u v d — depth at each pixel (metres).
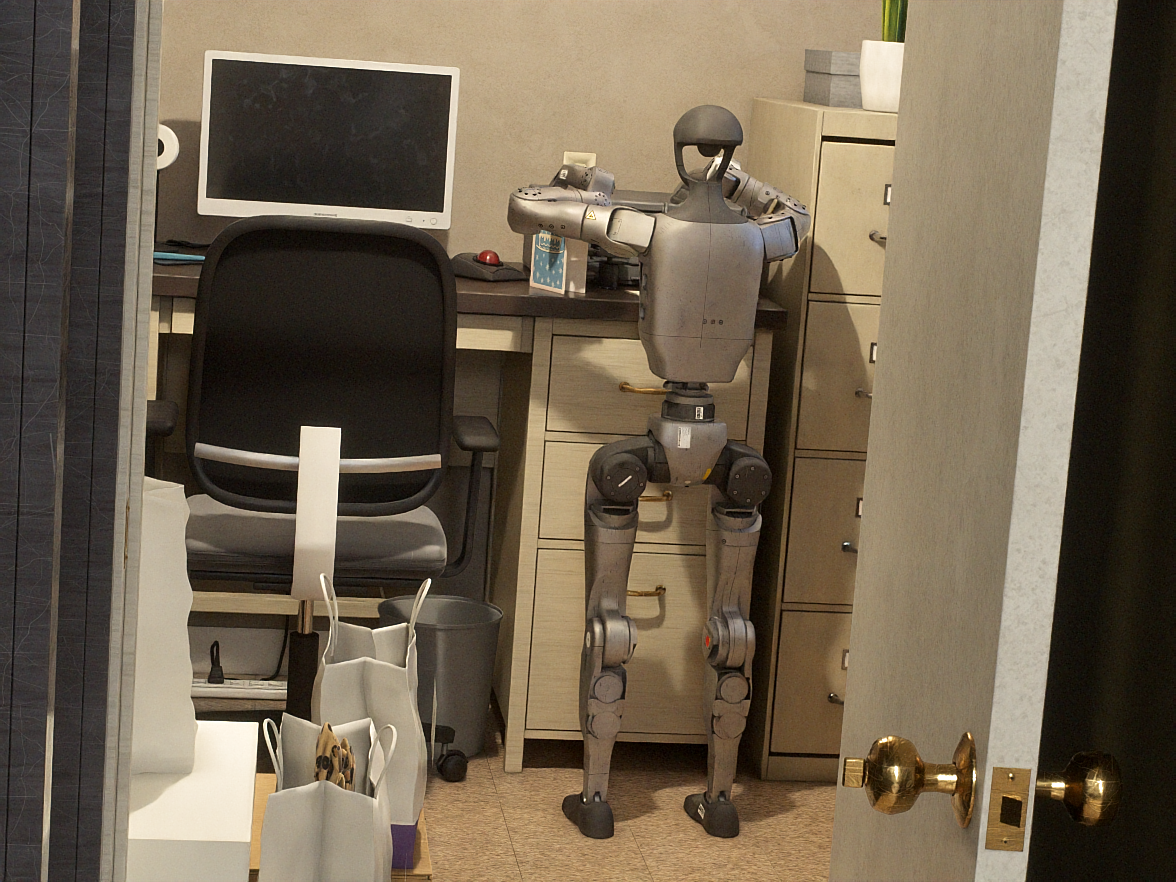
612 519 4.415
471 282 4.765
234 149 4.880
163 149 4.876
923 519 1.963
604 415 4.702
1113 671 2.016
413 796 3.313
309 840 2.991
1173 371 1.918
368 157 4.917
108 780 2.293
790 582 4.804
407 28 5.190
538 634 4.759
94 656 2.233
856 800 2.239
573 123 5.270
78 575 2.218
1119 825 1.986
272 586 4.323
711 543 4.504
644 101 5.282
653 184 5.315
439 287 4.155
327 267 4.101
